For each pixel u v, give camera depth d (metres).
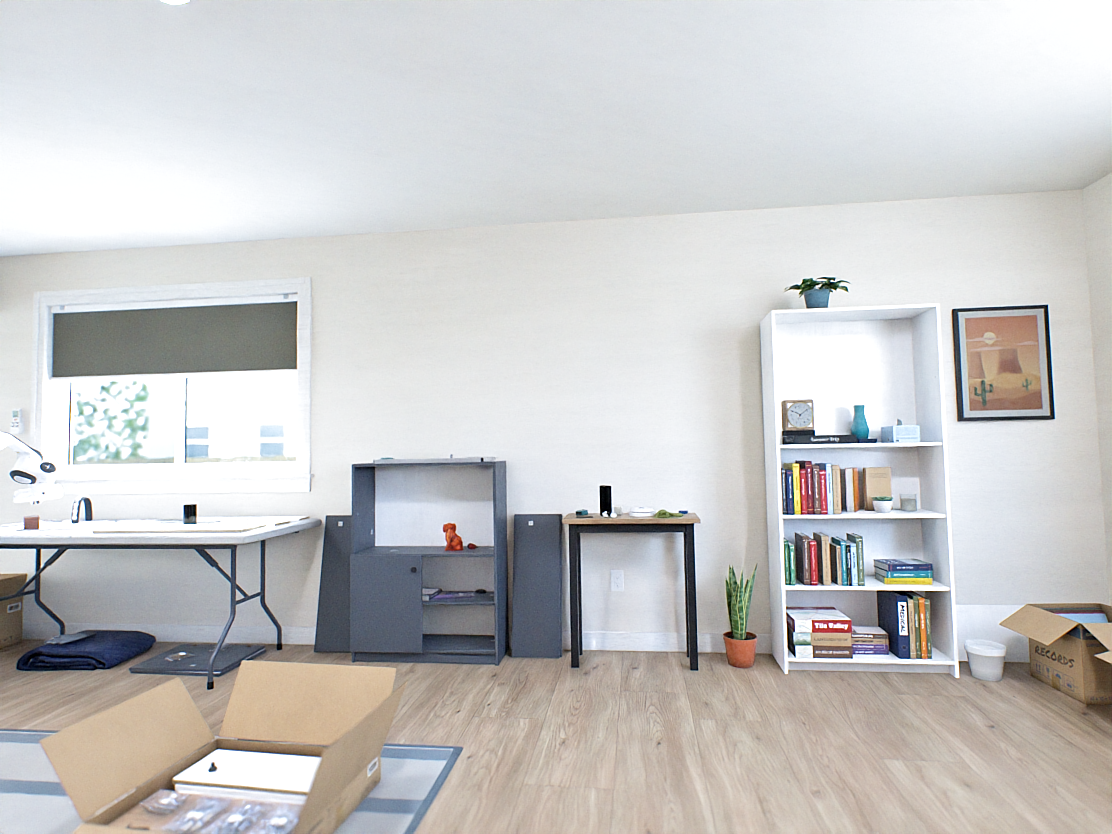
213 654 3.102
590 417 3.633
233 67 2.176
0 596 3.757
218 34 2.004
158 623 3.888
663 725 2.577
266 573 3.821
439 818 1.955
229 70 2.193
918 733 2.464
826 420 3.450
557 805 2.014
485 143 2.750
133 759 2.010
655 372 3.601
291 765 2.139
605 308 3.655
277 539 3.823
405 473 3.728
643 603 3.542
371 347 3.815
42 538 3.140
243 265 3.944
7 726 2.685
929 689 2.899
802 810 1.962
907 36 2.077
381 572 3.406
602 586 3.575
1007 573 3.324
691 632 3.208
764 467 3.502
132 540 3.080
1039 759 2.247
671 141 2.763
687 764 2.258
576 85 2.323
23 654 3.666
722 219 3.601
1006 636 3.261
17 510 4.046
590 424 3.631
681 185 3.232
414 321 3.791
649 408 3.595
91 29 1.969
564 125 2.609
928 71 2.276
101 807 1.848
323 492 3.804
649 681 3.062
